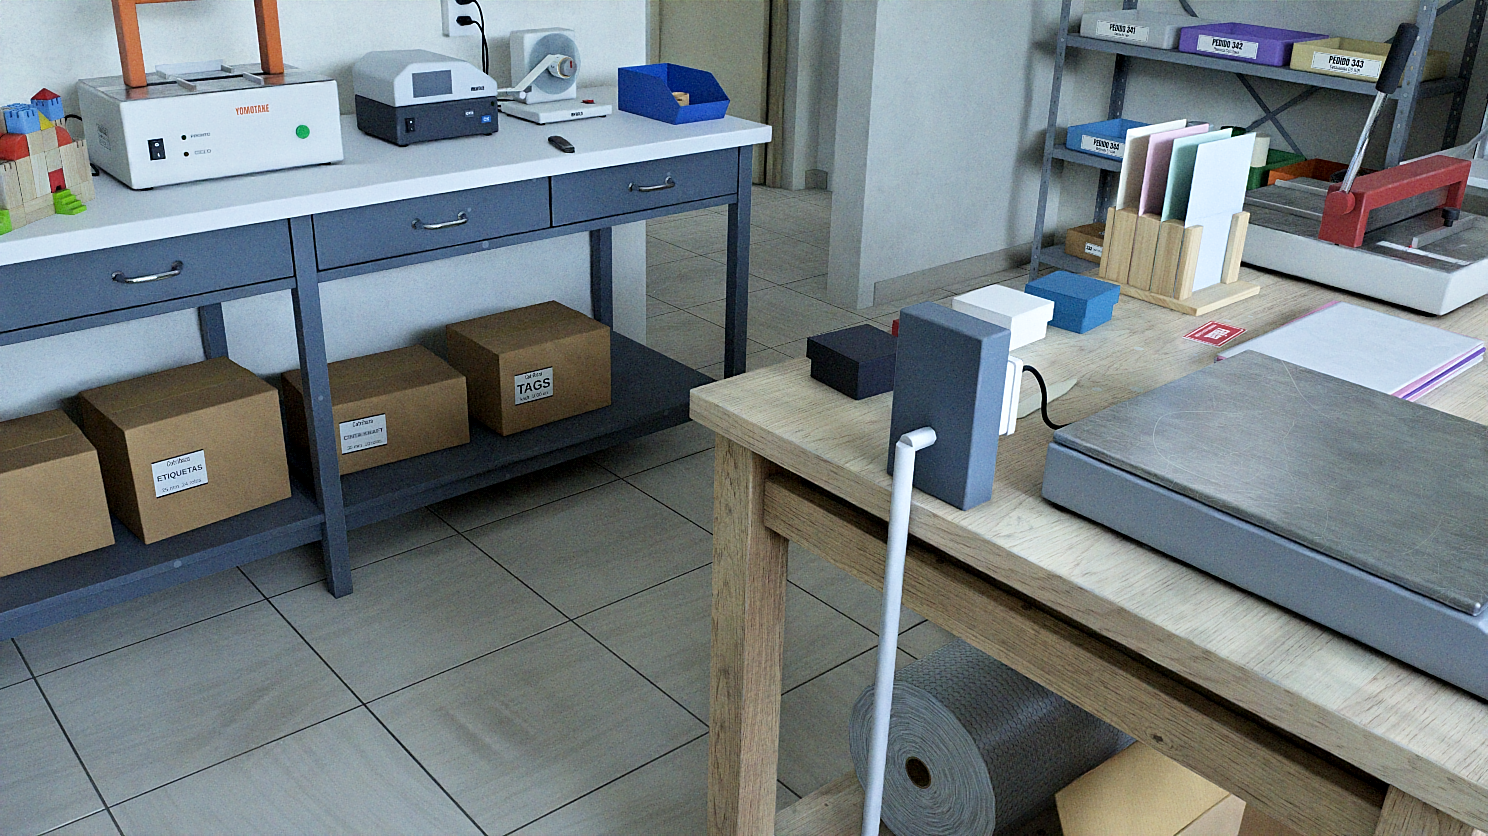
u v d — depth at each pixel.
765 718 1.579
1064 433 1.148
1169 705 1.076
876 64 4.013
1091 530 1.138
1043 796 1.649
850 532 1.338
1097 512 1.133
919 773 1.688
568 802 2.070
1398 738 0.873
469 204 2.503
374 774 2.115
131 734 2.185
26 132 2.005
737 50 5.791
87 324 2.101
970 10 4.220
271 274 2.282
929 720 1.620
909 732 1.657
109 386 2.467
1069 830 1.391
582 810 2.053
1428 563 0.948
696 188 2.873
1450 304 1.701
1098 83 4.652
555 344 2.880
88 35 2.512
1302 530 0.992
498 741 2.205
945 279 4.593
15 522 2.247
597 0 3.267
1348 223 1.758
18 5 2.412
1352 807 0.965
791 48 5.609
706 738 2.230
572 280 3.512
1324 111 4.044
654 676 2.393
